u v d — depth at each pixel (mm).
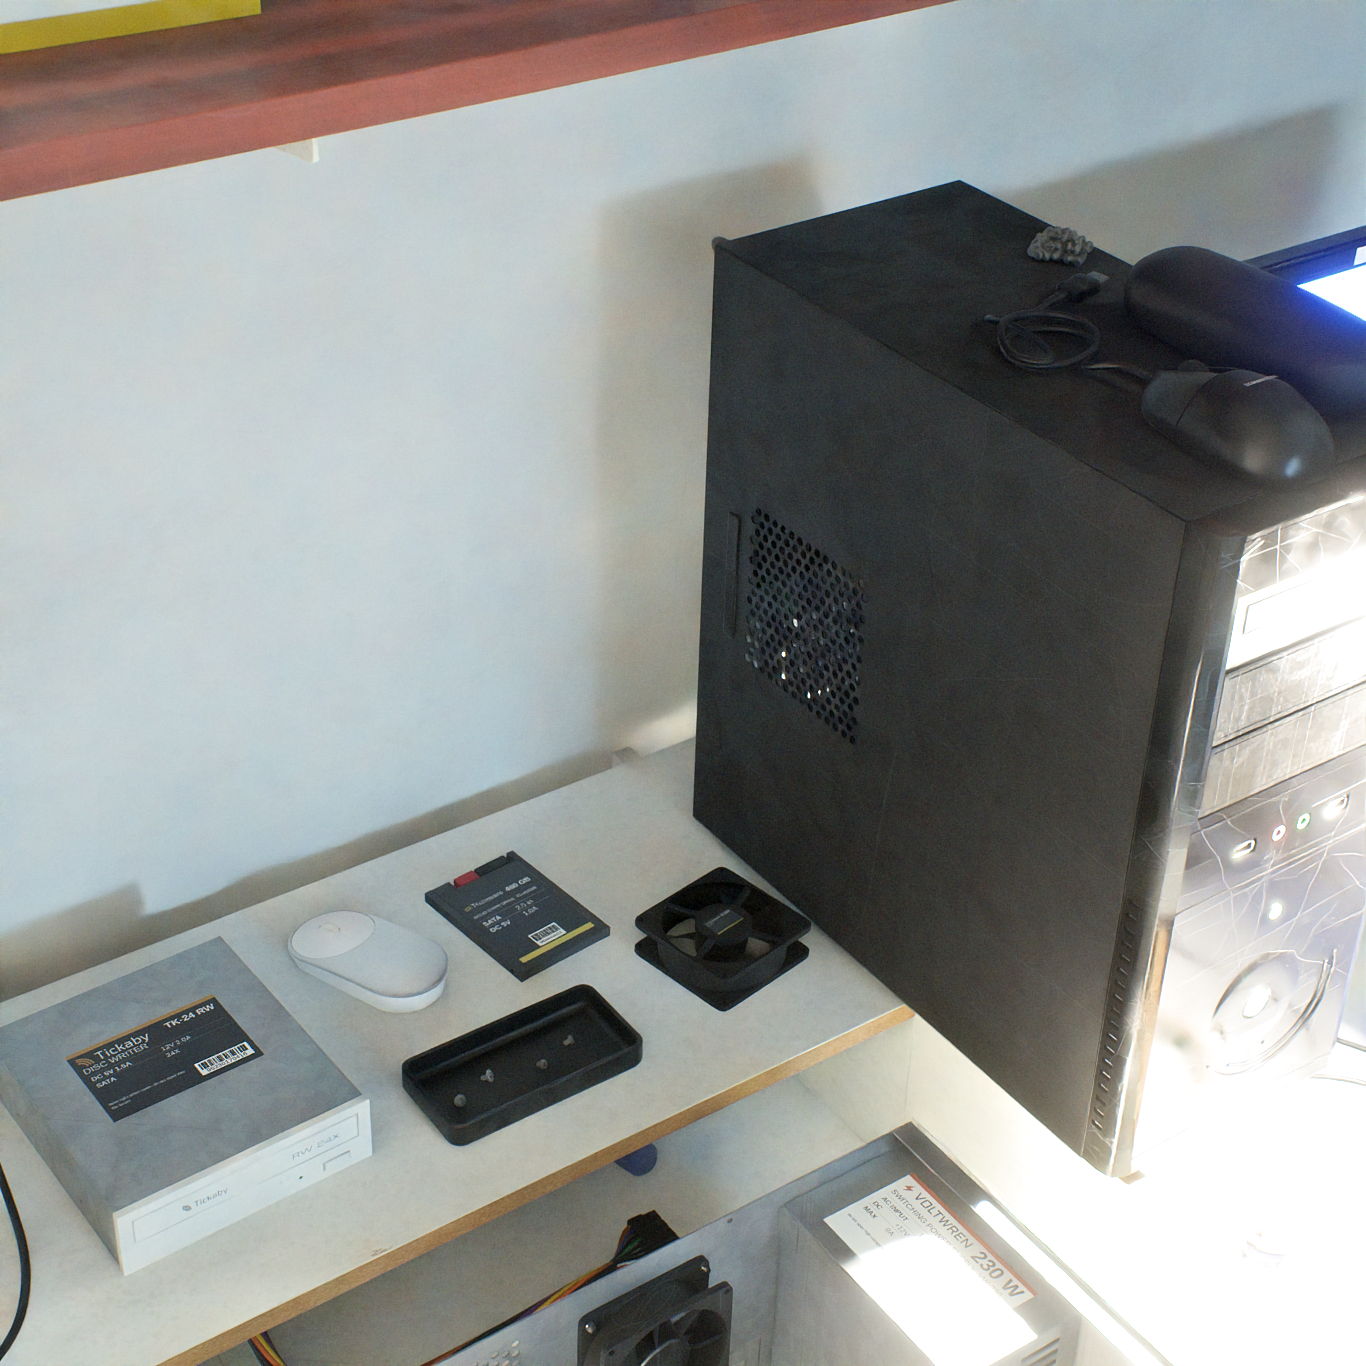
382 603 1483
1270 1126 1566
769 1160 1525
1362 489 1116
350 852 1568
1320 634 1155
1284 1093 1592
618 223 1449
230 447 1362
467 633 1536
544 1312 1188
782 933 1467
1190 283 1219
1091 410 1178
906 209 1385
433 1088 1356
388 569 1473
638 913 1495
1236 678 1129
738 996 1426
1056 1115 1320
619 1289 1216
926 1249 1244
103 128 826
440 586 1504
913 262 1322
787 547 1371
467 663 1549
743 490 1391
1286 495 1110
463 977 1440
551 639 1583
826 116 1506
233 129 853
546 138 1389
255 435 1368
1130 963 1223
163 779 1448
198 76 872
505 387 1458
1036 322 1261
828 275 1305
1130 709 1162
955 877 1331
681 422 1558
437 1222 1275
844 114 1514
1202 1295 1287
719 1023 1412
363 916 1461
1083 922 1245
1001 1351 1191
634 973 1447
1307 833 1238
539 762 1632
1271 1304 1246
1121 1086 1264
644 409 1534
